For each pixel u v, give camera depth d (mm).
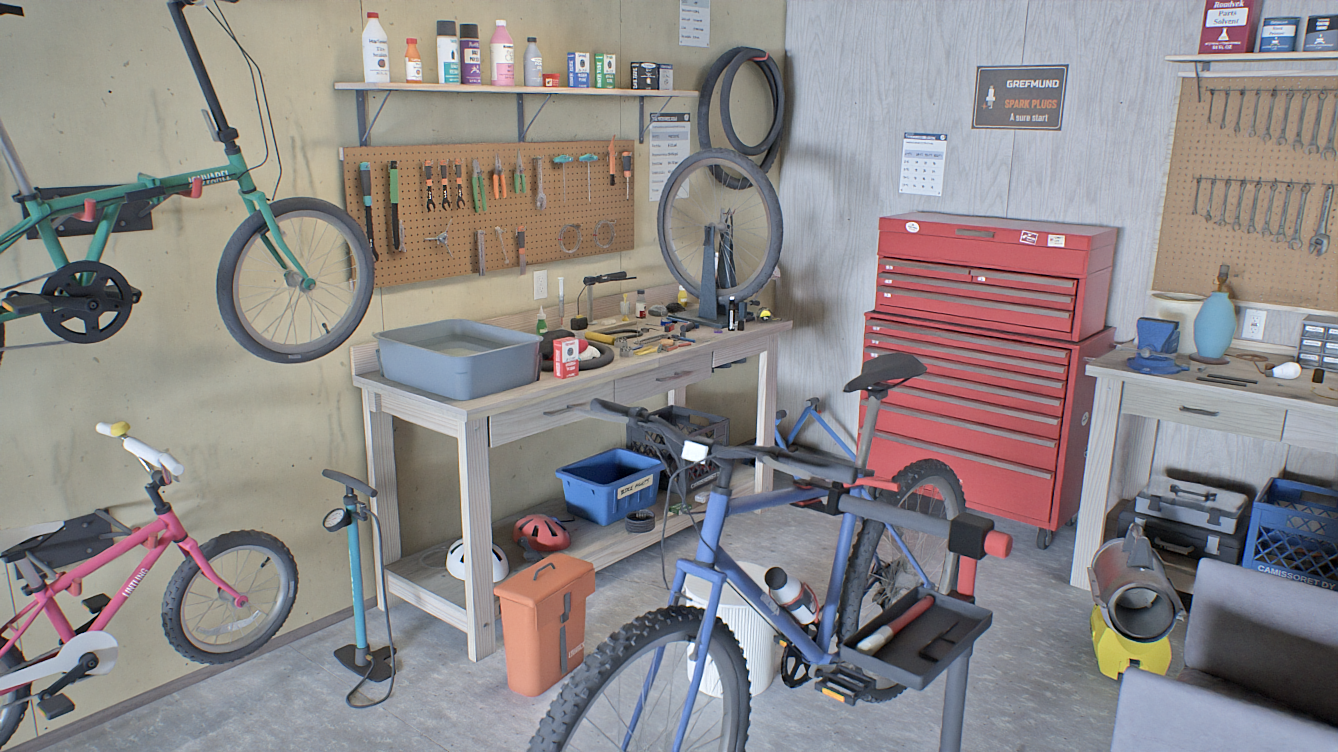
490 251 3720
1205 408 3436
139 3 2671
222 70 2870
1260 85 3675
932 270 4173
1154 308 3848
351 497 3101
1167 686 1928
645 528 3853
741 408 5257
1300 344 3634
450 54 3231
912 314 4326
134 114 2711
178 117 2800
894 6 4554
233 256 2657
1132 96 3983
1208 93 3788
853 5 4684
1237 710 1854
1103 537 3886
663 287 4544
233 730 2927
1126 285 4140
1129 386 3585
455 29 3231
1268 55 3460
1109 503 4368
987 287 4032
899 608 1904
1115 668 3206
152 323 2848
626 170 4153
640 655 1746
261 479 3199
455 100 3507
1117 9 3956
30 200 2251
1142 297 4109
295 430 3260
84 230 2663
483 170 3626
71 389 2716
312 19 3049
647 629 1730
